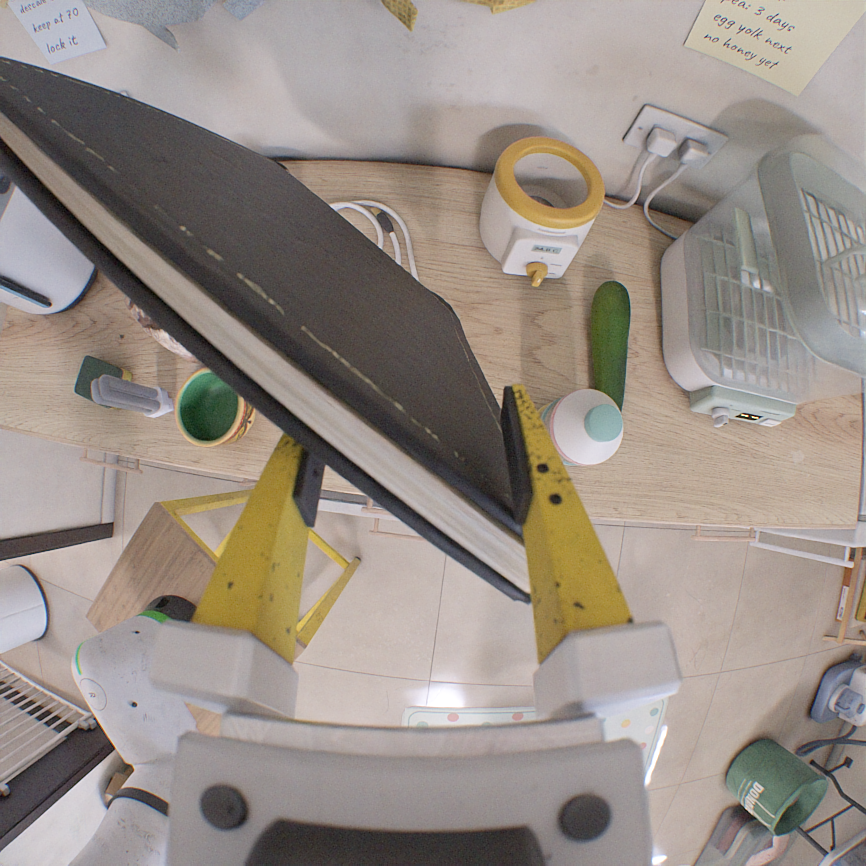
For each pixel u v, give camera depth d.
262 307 0.071
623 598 0.061
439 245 0.527
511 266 0.486
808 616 1.346
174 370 0.508
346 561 1.204
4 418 0.494
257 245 0.098
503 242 0.466
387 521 1.340
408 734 0.051
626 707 0.054
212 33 0.290
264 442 0.504
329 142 0.509
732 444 0.519
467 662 1.312
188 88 0.371
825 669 1.328
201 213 0.083
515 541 0.092
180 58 0.317
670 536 1.358
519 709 1.300
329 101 0.425
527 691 1.308
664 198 0.524
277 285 0.086
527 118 0.429
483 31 0.304
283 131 0.481
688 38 0.245
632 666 0.050
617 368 0.480
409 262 0.520
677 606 1.340
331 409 0.077
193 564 0.637
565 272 0.529
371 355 0.100
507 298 0.524
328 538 1.331
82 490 1.139
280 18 0.285
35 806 0.598
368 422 0.081
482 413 0.157
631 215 0.540
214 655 0.052
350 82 0.391
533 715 1.299
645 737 1.297
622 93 0.352
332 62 0.357
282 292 0.085
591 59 0.315
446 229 0.529
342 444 0.081
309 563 1.324
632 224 0.538
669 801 1.273
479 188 0.535
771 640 1.336
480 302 0.523
